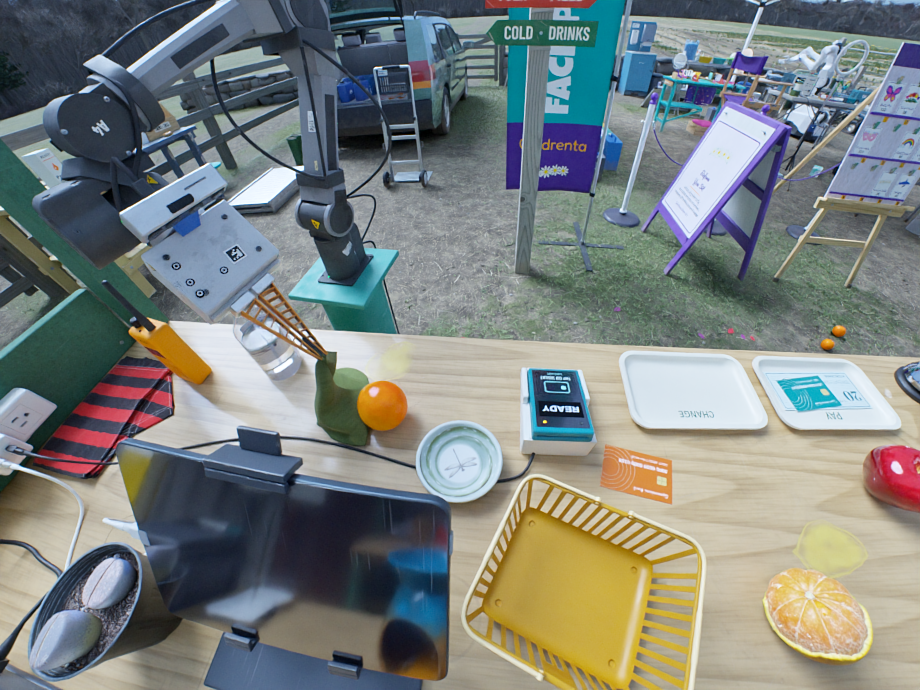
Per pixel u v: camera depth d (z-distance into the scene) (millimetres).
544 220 2461
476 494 319
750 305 1758
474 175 3122
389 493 167
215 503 182
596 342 1604
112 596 203
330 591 184
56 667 179
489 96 6171
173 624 242
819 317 1663
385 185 2940
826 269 1988
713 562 274
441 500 166
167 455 180
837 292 1812
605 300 1818
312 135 427
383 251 641
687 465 345
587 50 1362
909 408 362
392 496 165
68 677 170
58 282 2034
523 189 1608
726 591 256
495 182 2985
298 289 574
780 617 215
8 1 48628
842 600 196
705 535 292
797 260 2068
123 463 187
